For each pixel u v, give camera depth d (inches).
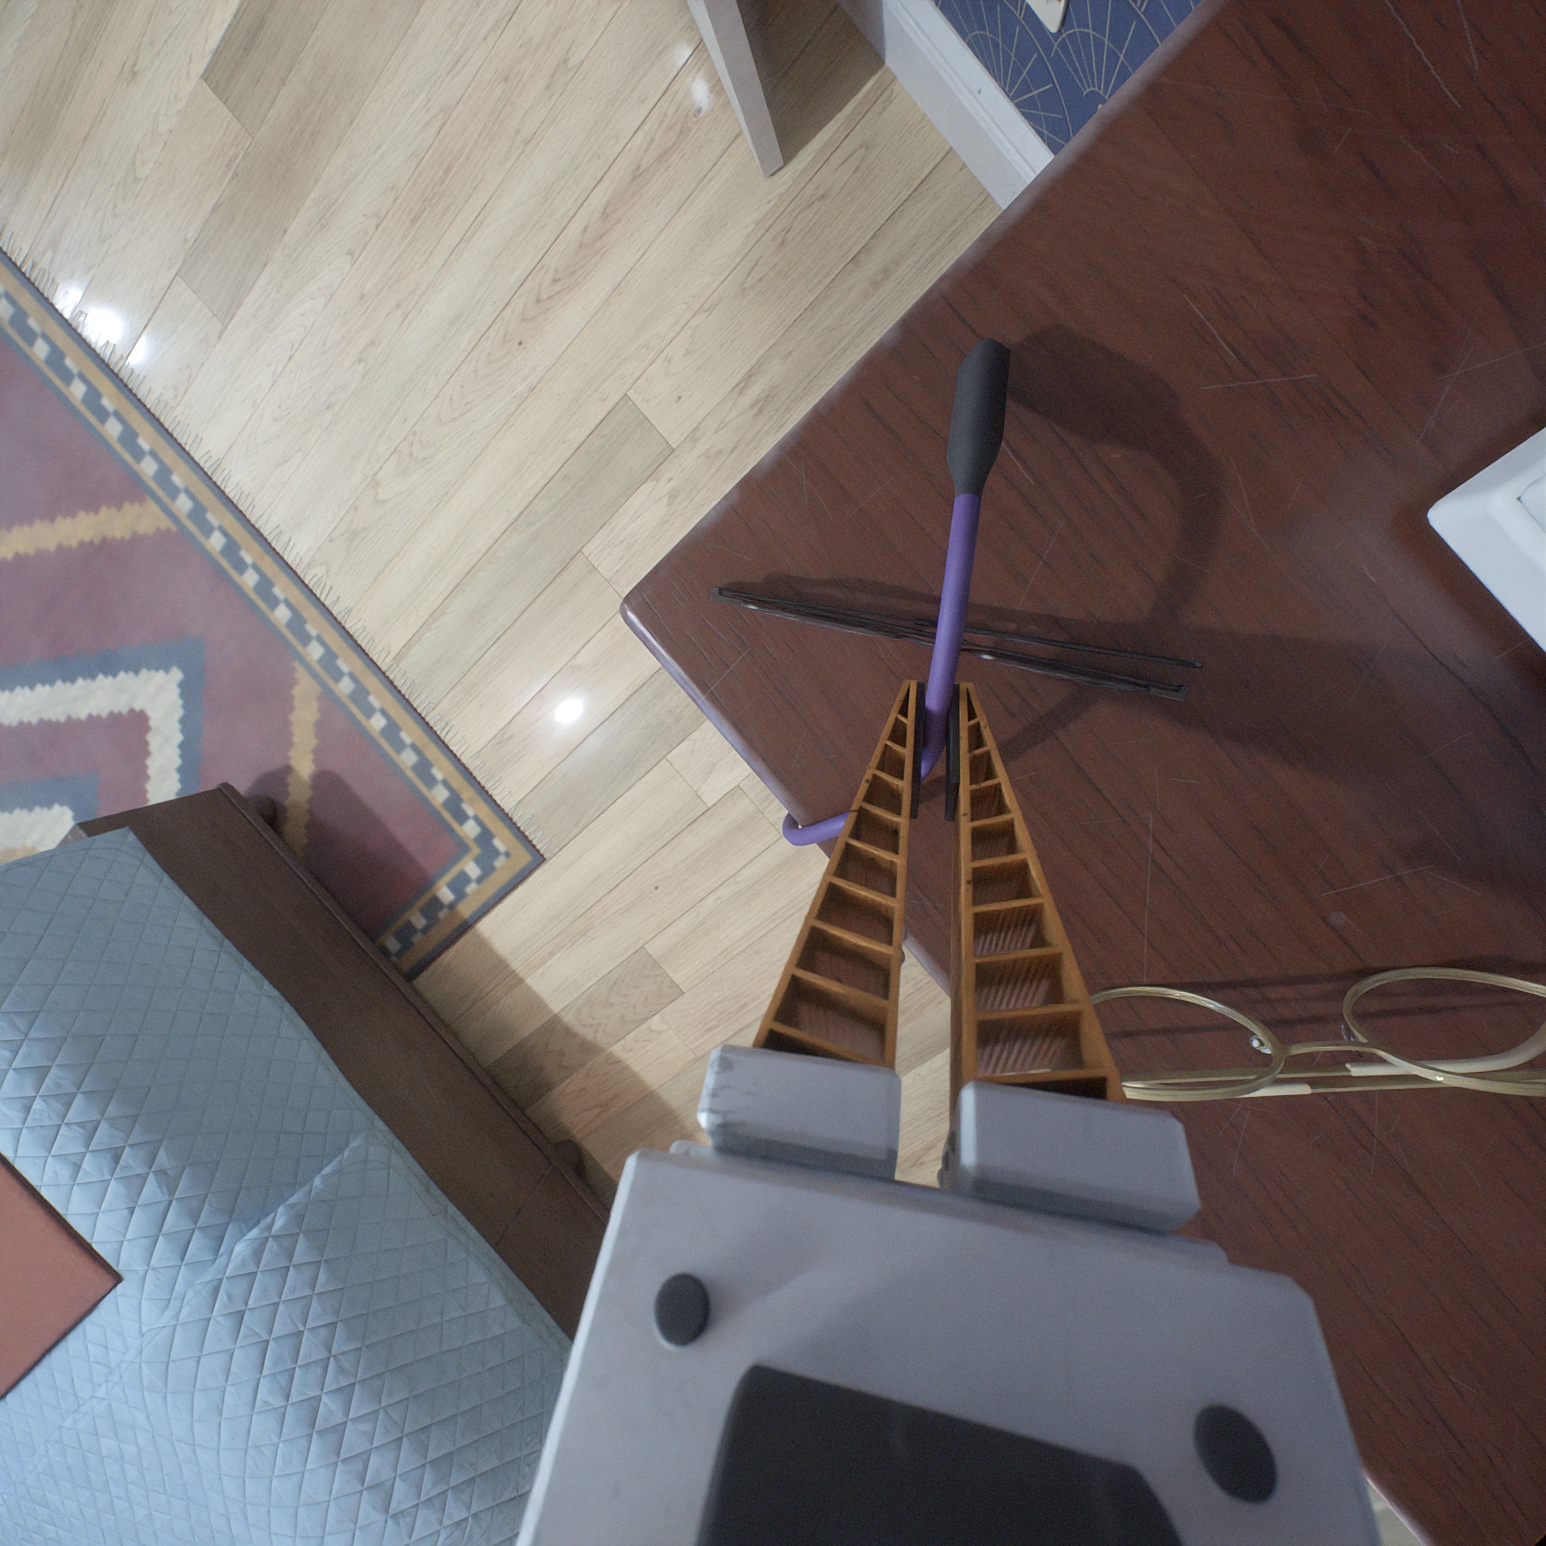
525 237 45.60
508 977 57.91
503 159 44.95
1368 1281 8.31
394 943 59.53
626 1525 2.61
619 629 49.66
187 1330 36.29
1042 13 27.93
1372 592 6.92
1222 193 6.55
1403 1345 8.38
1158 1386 2.71
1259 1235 8.48
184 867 49.77
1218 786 7.56
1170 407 6.96
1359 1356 8.52
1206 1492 2.53
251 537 54.41
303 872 56.03
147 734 60.61
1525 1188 7.74
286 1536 36.17
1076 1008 4.17
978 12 31.46
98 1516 39.75
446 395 48.92
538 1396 42.52
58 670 61.18
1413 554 6.79
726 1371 2.85
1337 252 6.47
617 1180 59.77
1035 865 4.97
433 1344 40.71
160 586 57.16
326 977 52.16
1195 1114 8.35
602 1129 59.01
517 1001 58.21
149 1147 38.95
